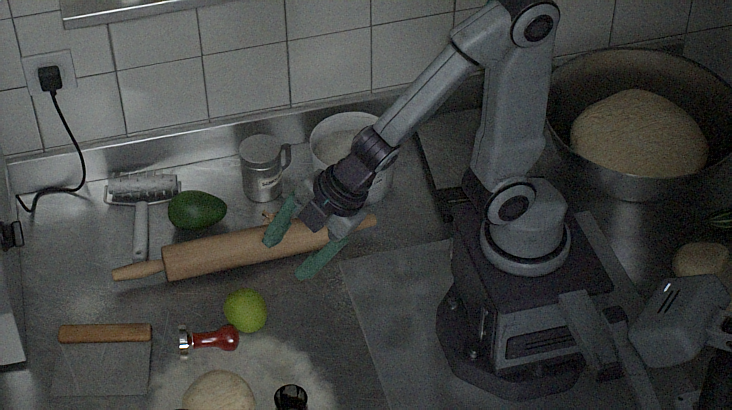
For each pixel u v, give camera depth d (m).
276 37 2.156
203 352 1.956
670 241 2.049
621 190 2.047
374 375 1.897
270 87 2.226
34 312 2.046
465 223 1.813
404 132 1.503
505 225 1.686
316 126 2.190
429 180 2.183
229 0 1.758
